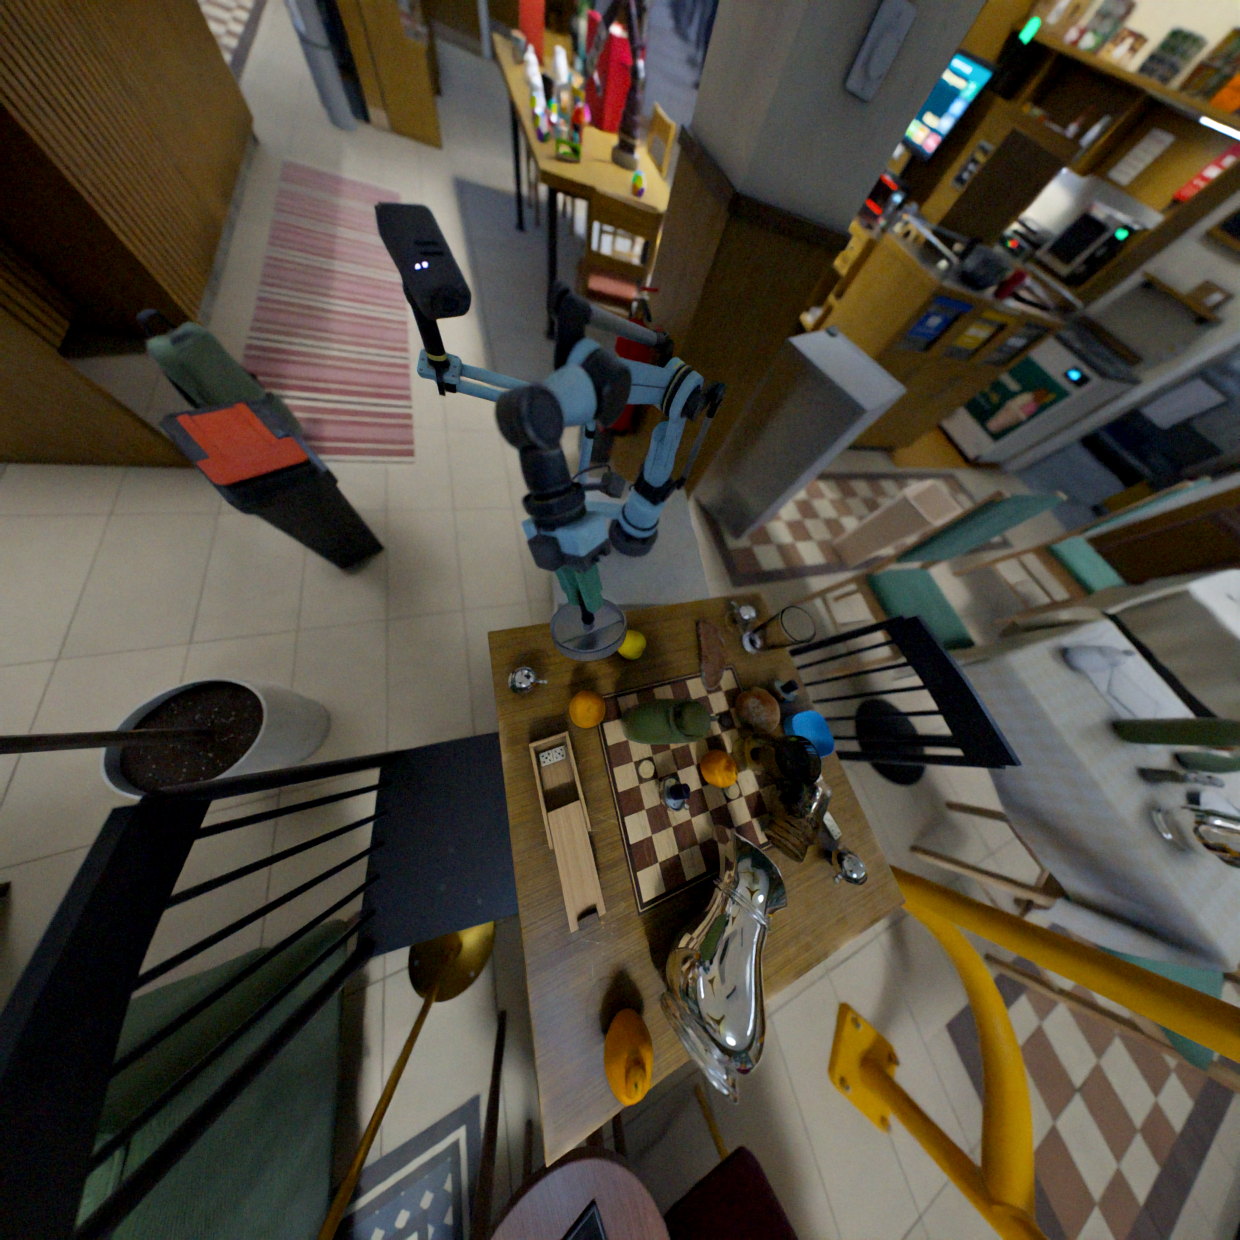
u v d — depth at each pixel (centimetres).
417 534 139.9
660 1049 42.5
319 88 245.7
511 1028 89.0
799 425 131.7
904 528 174.4
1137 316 261.7
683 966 39.5
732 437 157.0
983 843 152.1
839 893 56.2
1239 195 224.6
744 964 38.9
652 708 43.5
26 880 78.8
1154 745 94.0
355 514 110.4
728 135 71.9
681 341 98.1
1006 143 154.2
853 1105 101.9
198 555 115.0
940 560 142.1
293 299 174.7
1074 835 85.5
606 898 47.3
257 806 93.4
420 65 257.8
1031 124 175.8
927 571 147.6
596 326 29.9
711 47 73.0
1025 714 91.0
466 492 155.4
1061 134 168.0
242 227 186.9
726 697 65.9
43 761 86.8
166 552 112.9
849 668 151.7
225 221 171.0
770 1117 95.8
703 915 44.4
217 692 80.6
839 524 226.2
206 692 80.2
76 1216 26.0
